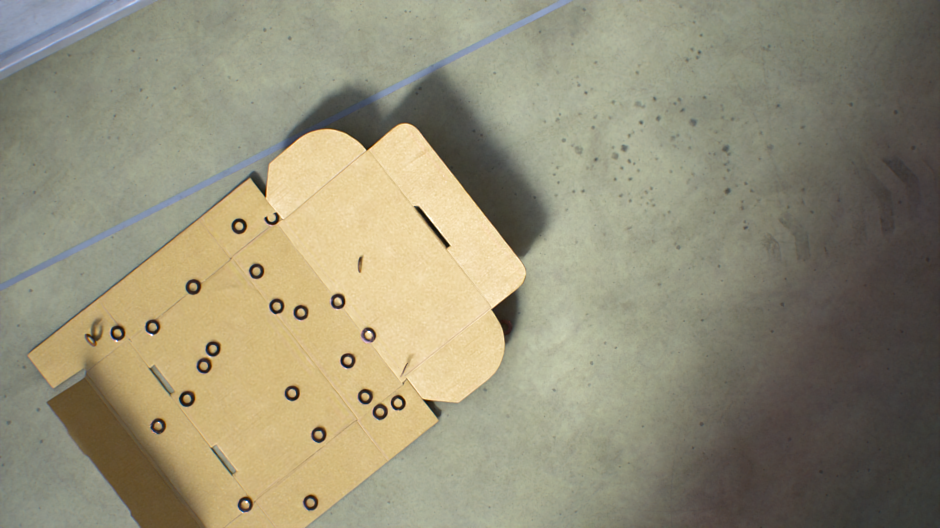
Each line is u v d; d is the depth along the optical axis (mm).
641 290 2023
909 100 2029
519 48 2032
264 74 2032
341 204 2004
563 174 2028
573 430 2019
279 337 2020
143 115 2031
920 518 2015
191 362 2019
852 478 2016
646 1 2034
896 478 2016
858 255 2024
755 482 2016
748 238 2025
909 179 2027
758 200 2026
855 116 2029
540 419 2019
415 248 1994
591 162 2028
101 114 2031
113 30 2034
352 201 2001
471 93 2031
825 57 2031
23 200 2028
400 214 1992
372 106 2030
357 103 2030
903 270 2023
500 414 2019
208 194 2028
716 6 2033
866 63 2031
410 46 2032
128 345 2020
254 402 2018
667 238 2025
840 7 2033
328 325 2019
